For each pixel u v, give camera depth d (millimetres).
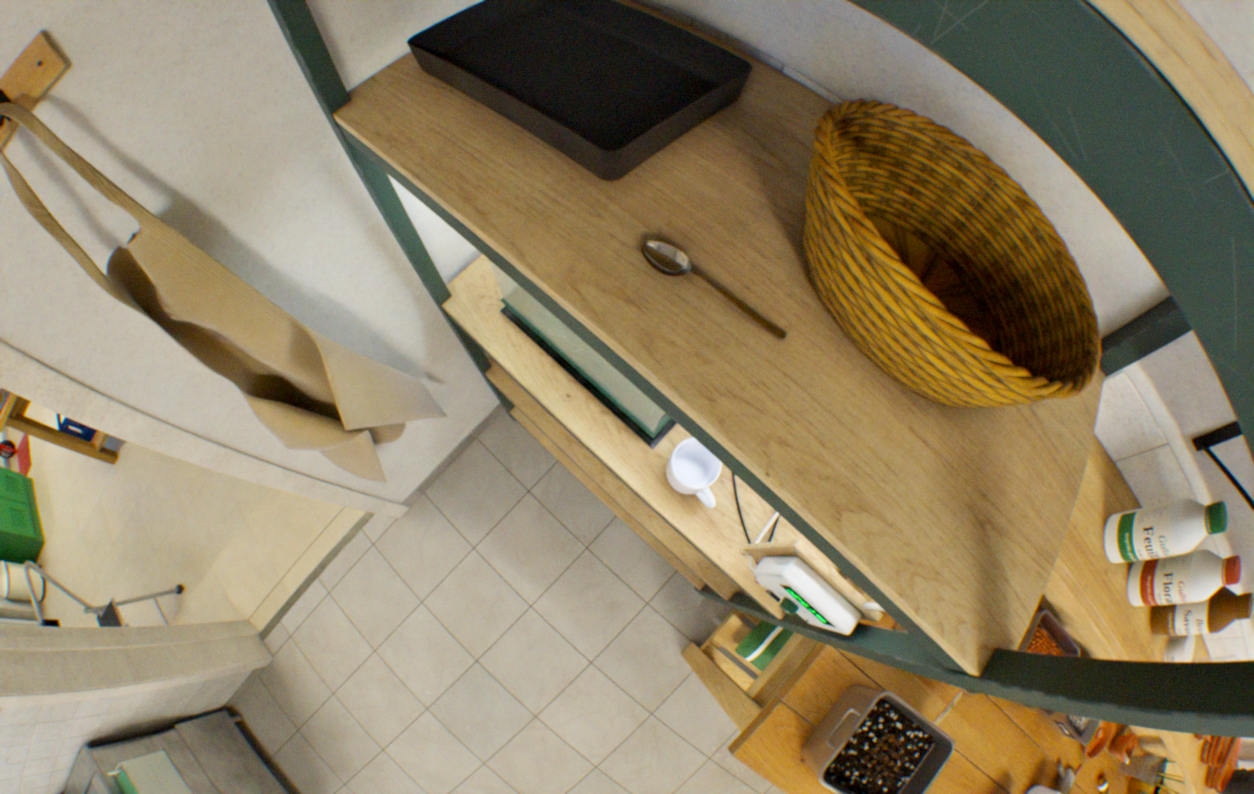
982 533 316
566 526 1691
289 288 667
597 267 385
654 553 1664
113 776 543
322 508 1681
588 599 1609
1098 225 302
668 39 460
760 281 384
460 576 1623
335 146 561
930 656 357
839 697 718
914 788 567
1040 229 289
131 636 840
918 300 250
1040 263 301
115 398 453
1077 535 404
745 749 692
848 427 345
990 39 56
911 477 332
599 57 482
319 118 505
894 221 403
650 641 1563
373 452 972
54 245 261
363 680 1473
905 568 309
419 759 1382
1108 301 339
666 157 428
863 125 326
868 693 650
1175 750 250
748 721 783
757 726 710
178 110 323
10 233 192
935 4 60
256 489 1692
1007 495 326
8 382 253
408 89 471
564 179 416
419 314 1023
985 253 353
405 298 946
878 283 280
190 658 1034
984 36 57
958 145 305
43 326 289
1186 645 286
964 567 308
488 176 418
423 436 1436
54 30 117
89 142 240
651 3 530
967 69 66
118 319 404
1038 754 620
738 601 1068
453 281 976
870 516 323
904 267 249
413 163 427
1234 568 186
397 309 948
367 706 1439
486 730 1439
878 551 314
